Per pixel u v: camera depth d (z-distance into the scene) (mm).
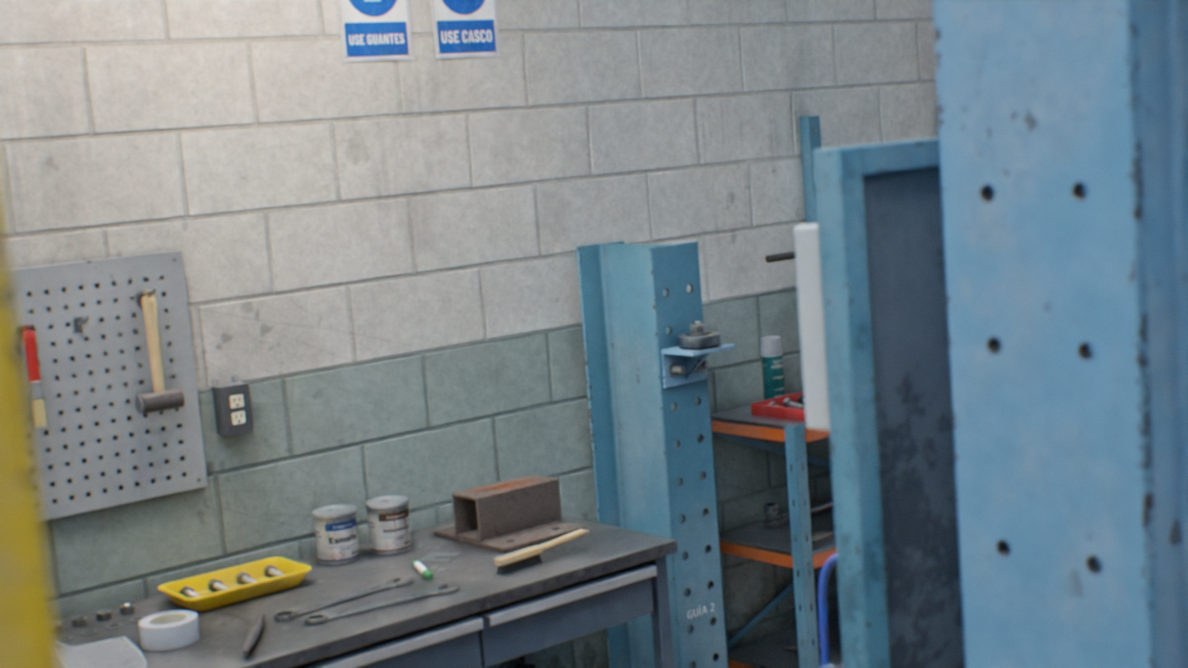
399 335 4121
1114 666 2071
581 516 4527
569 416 4482
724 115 4791
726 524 4883
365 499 4083
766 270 4934
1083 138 1997
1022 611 2172
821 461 5102
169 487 3730
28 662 905
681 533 4287
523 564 3738
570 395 4480
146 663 3231
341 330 4014
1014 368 2126
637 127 4582
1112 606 2061
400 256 4110
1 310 885
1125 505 2025
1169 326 2266
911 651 2444
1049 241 2056
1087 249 2015
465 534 4018
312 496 3987
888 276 2367
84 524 3626
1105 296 2004
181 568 3782
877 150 2293
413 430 4165
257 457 3887
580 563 3736
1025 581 2161
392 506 3928
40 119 3517
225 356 3821
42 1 3506
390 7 4050
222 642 3341
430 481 4203
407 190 4113
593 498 4551
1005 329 2128
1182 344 2280
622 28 4532
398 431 4134
